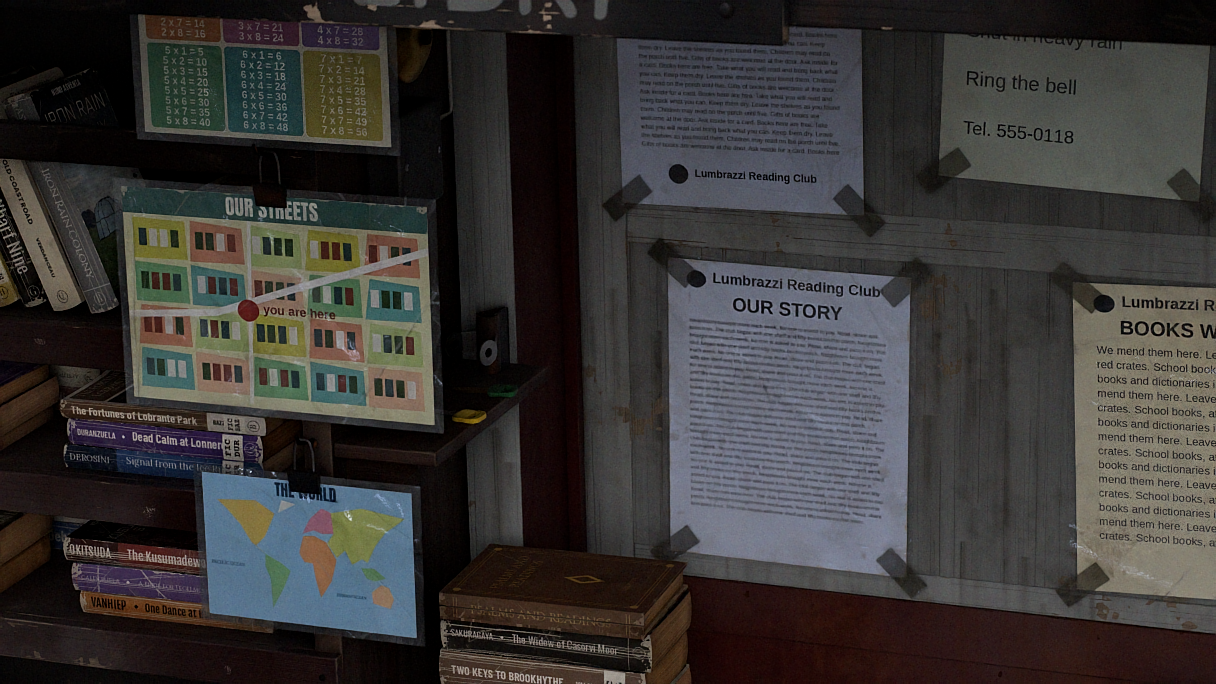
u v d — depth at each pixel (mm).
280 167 2296
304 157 2287
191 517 2409
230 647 2431
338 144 2331
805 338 2599
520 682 2485
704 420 2653
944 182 2521
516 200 2539
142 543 2470
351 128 2258
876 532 2626
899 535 2619
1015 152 2490
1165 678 2573
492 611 2463
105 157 2346
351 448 2359
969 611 2618
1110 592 2570
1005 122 2486
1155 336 2492
